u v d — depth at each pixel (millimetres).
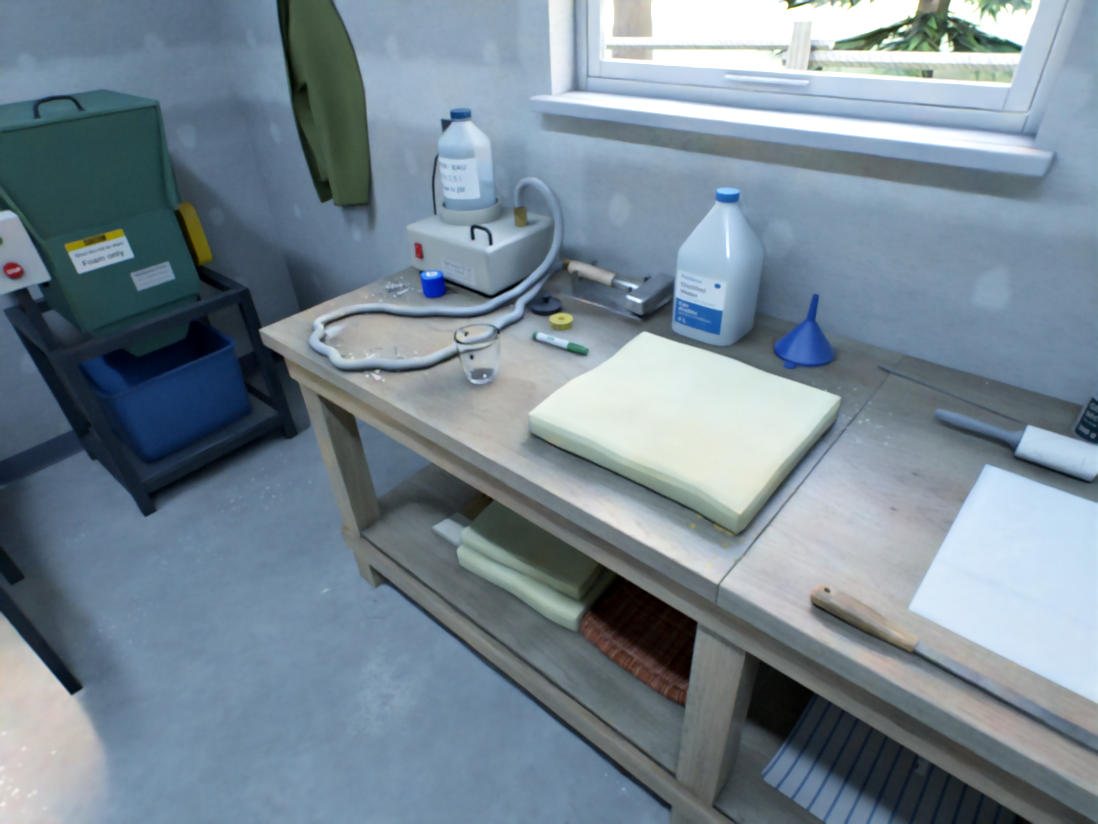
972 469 1003
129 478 2170
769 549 890
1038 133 1012
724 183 1391
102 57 2204
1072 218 1033
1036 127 1082
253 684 1716
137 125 1890
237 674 1743
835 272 1323
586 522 978
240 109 2589
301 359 1410
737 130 1270
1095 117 961
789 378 1233
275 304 2997
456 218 1620
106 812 1470
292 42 1963
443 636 1812
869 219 1233
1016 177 1056
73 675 1701
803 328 1266
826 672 824
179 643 1831
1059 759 649
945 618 788
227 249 2745
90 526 2236
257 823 1437
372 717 1627
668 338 1379
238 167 2661
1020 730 675
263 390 2905
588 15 1522
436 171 1987
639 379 1169
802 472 1015
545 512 1089
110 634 1866
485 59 1661
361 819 1435
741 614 841
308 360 1387
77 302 1971
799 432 1022
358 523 1806
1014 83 1077
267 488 2358
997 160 1021
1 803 1496
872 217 1228
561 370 1293
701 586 869
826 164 1238
